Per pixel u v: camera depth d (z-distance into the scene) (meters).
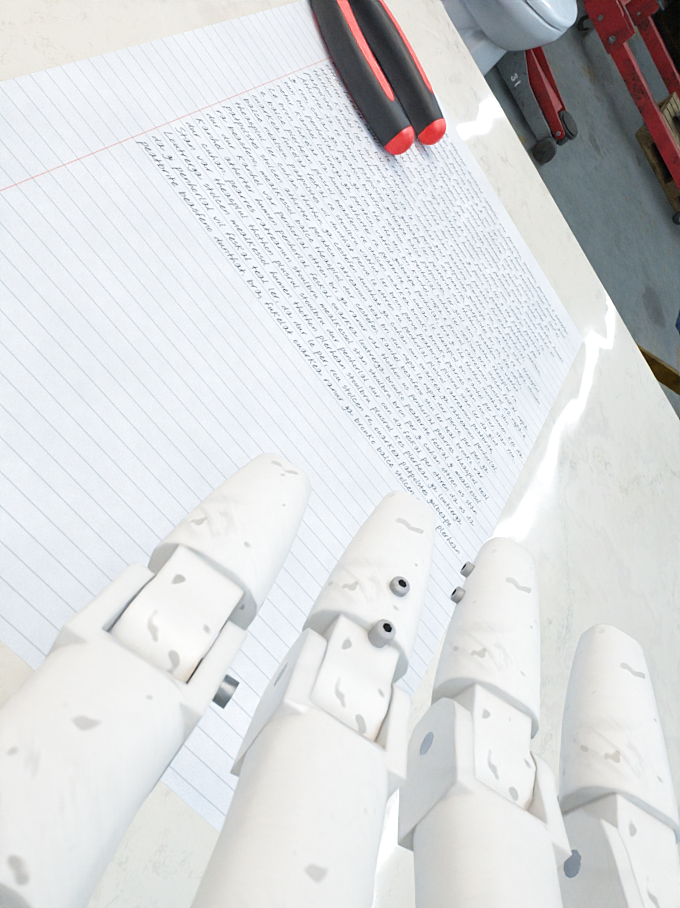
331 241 0.302
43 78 0.220
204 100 0.269
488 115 0.450
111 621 0.053
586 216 2.608
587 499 0.409
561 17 1.773
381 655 0.068
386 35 0.351
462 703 0.074
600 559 0.401
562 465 0.398
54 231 0.209
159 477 0.213
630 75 3.077
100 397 0.206
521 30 1.783
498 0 1.703
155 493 0.210
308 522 0.251
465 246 0.384
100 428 0.203
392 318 0.318
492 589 0.087
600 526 0.412
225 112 0.275
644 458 0.485
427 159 0.379
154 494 0.210
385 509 0.088
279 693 0.059
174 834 0.188
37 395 0.192
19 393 0.189
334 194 0.312
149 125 0.246
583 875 0.064
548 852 0.057
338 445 0.272
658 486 0.490
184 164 0.253
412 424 0.309
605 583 0.398
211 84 0.274
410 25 0.406
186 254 0.243
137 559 0.201
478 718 0.070
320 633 0.073
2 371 0.187
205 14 0.282
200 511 0.068
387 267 0.326
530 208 0.459
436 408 0.325
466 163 0.410
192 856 0.190
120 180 0.231
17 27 0.219
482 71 2.021
